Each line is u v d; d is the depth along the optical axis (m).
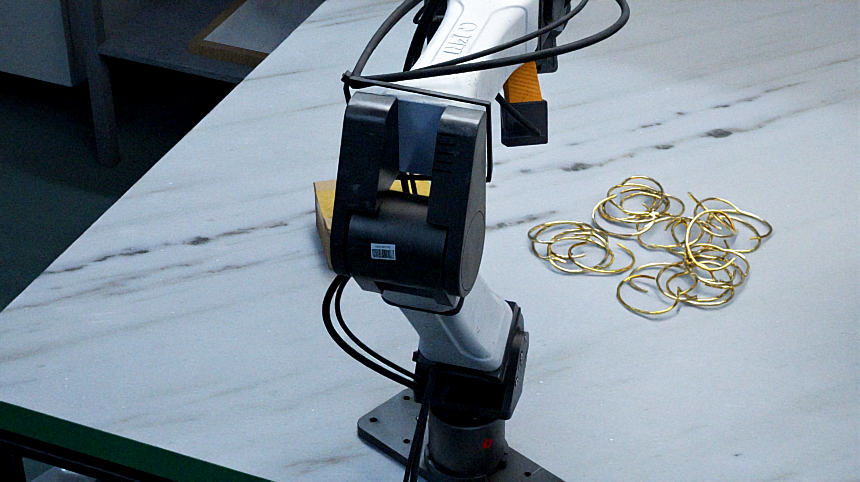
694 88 2.029
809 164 1.897
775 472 1.505
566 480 1.498
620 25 1.231
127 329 1.670
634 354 1.635
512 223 1.810
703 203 1.837
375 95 1.194
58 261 1.760
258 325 1.674
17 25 3.380
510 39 1.298
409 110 1.198
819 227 1.801
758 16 2.169
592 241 1.774
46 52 3.386
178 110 3.524
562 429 1.551
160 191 1.862
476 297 1.337
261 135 1.951
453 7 1.303
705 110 1.989
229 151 1.925
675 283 1.724
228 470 1.515
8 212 3.233
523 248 1.774
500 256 1.763
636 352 1.638
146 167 3.354
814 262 1.751
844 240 1.782
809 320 1.676
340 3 2.204
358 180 1.188
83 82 3.485
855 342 1.648
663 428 1.551
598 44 2.115
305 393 1.593
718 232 1.794
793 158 1.907
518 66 1.333
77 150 3.404
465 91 1.205
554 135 1.948
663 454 1.524
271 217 1.821
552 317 1.681
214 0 3.348
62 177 3.327
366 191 1.188
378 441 1.527
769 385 1.598
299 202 1.843
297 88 2.034
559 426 1.554
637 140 1.938
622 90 2.026
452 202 1.173
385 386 1.600
